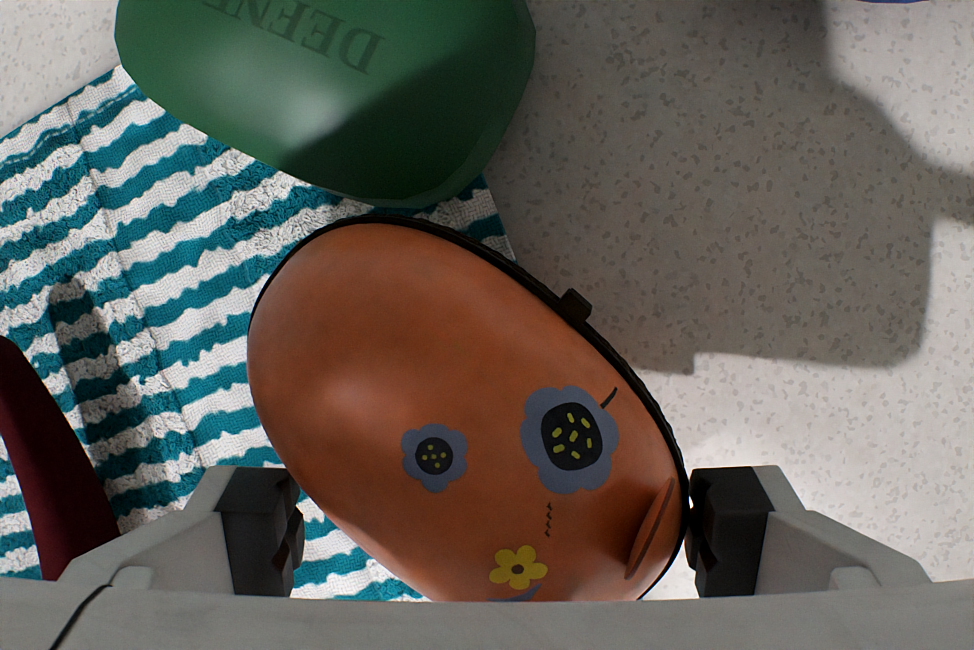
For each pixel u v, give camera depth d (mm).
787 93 170
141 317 197
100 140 191
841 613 86
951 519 179
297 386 121
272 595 130
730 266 178
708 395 183
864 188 171
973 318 171
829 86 168
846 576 105
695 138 175
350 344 118
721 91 172
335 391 118
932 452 177
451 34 148
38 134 194
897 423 177
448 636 85
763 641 83
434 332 117
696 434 185
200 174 189
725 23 169
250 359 130
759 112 171
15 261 200
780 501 126
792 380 180
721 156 174
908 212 170
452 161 156
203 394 198
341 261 124
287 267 132
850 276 174
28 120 197
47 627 83
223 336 194
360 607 91
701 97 173
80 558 109
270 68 154
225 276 192
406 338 117
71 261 198
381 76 151
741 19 169
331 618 88
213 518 123
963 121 164
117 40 163
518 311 125
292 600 92
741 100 172
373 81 151
